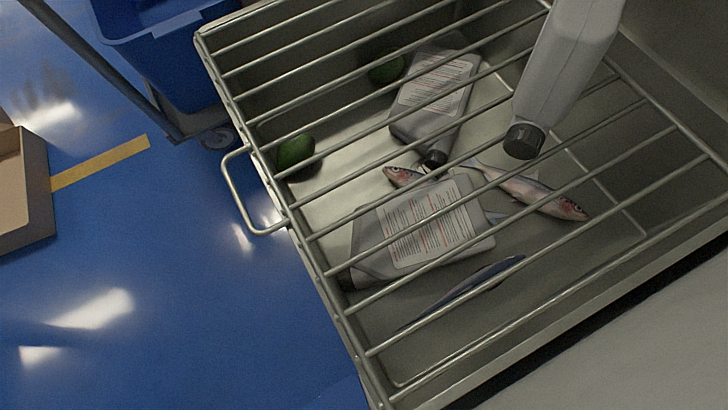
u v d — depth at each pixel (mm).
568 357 359
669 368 218
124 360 794
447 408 443
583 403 239
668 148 532
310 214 705
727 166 415
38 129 1050
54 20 528
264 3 580
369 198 709
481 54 818
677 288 375
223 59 624
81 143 1021
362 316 627
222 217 906
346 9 663
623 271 444
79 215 935
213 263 863
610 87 568
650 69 500
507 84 786
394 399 350
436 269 649
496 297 624
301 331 791
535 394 310
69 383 783
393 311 627
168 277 857
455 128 691
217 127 895
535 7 622
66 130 1041
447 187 609
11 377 796
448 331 609
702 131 479
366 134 467
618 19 333
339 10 657
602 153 647
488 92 783
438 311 378
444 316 618
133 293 848
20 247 908
